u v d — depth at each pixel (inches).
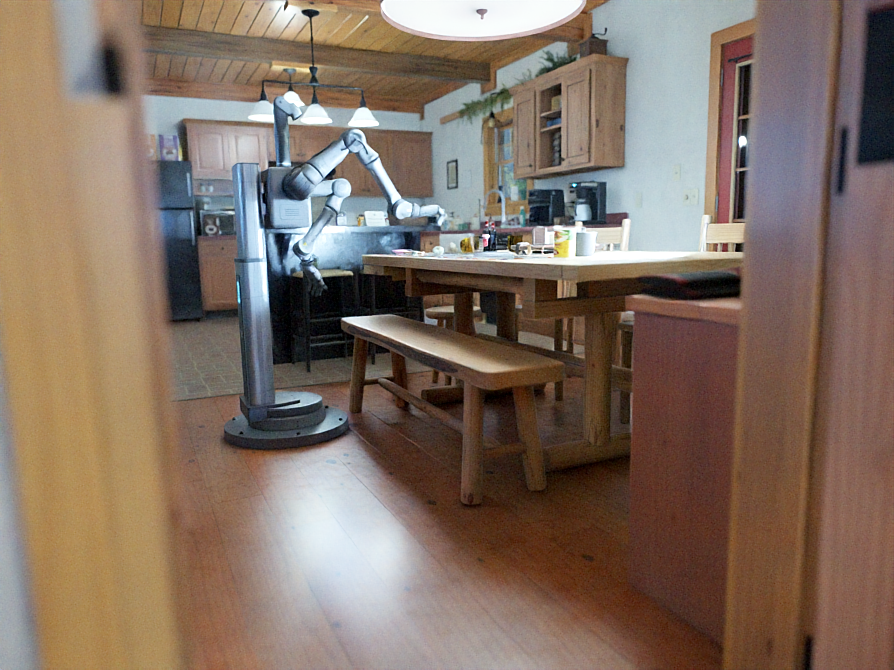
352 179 312.22
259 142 291.48
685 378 53.06
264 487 87.84
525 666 50.14
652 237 195.10
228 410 128.55
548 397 133.33
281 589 62.00
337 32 225.42
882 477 31.31
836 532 33.76
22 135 16.77
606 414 92.17
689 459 53.42
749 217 39.23
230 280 283.18
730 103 166.17
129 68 19.74
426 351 87.80
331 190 119.63
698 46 173.73
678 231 185.63
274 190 103.09
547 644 52.78
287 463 97.13
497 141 278.31
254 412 106.68
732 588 42.84
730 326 48.57
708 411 51.18
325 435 107.19
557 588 61.12
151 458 19.14
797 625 38.23
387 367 168.15
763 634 40.68
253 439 103.92
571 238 89.02
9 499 18.37
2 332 17.13
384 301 187.57
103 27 17.87
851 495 32.84
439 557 67.54
